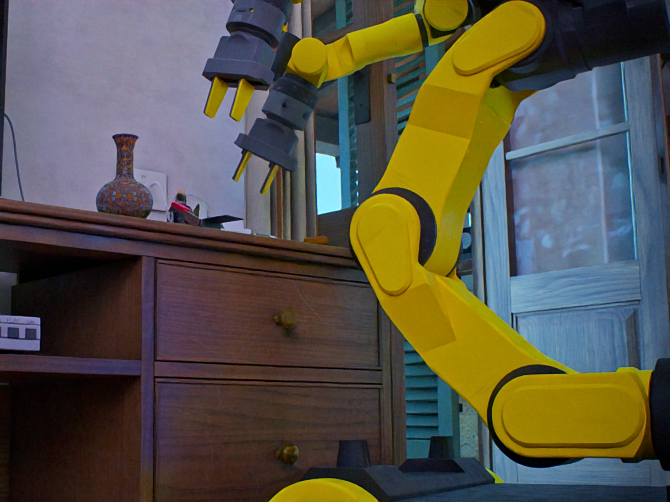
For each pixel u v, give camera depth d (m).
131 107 2.043
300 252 1.601
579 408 1.293
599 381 1.292
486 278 3.406
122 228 1.400
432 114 1.506
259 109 2.093
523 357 1.393
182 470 1.433
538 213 3.295
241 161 1.867
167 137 2.089
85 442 1.514
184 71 2.138
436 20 1.763
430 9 1.758
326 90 6.823
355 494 1.261
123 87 2.036
